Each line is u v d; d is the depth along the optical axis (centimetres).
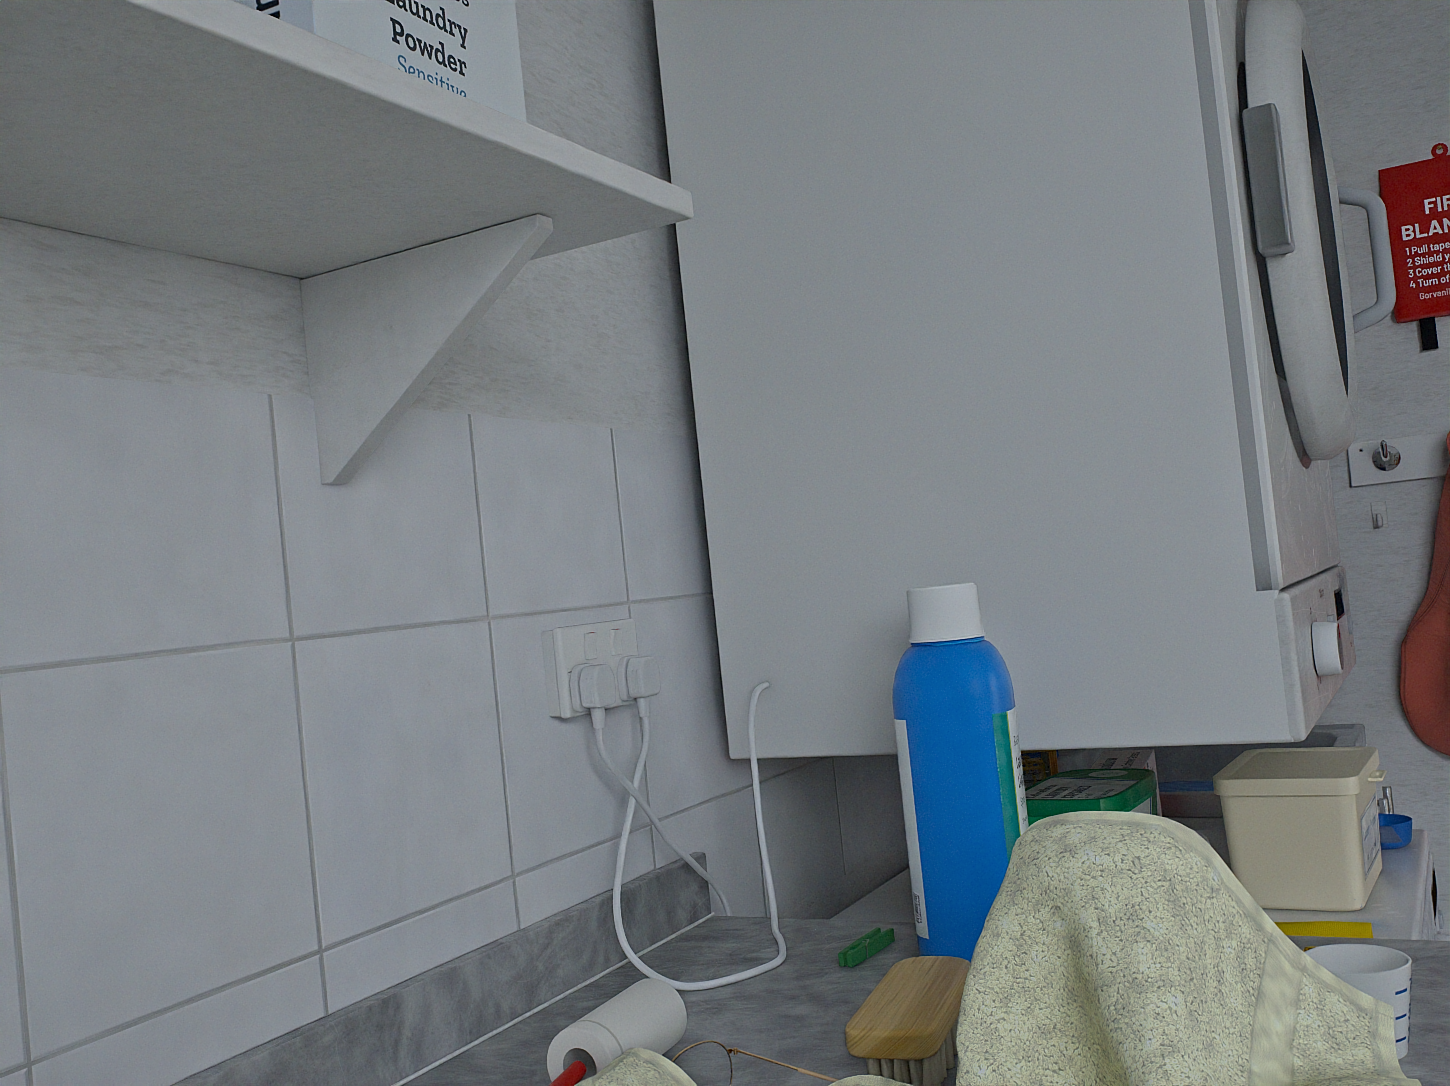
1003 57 114.1
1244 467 105.4
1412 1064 75.0
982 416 115.6
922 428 118.3
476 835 99.6
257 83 57.6
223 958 78.9
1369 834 128.6
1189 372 107.3
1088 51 110.6
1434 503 212.3
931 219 117.5
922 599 103.1
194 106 59.4
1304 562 120.2
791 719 125.1
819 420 123.1
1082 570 111.7
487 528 104.5
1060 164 111.9
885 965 104.1
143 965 74.2
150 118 60.2
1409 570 214.2
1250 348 105.0
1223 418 106.1
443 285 84.2
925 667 101.7
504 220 81.5
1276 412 113.1
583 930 107.8
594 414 119.9
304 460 88.6
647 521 125.3
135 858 74.5
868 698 121.3
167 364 80.2
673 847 116.3
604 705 108.3
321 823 86.6
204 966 77.7
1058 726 113.0
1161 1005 51.8
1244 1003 54.5
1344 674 139.7
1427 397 212.4
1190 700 107.8
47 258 74.0
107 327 76.9
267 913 82.1
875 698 121.0
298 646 86.5
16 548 70.3
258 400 85.7
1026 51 113.1
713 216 128.0
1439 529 205.7
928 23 117.2
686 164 129.4
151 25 51.2
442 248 84.2
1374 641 216.8
